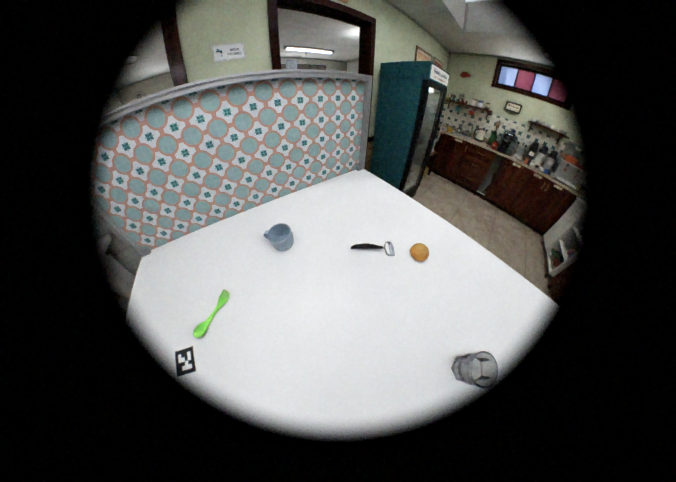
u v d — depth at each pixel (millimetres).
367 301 366
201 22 414
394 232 571
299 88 531
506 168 1593
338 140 790
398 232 570
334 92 626
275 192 721
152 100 237
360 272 442
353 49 2619
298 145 669
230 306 324
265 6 546
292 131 616
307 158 735
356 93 693
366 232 576
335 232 577
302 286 402
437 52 1672
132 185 294
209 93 356
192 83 293
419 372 202
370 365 231
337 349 265
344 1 738
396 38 1191
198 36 452
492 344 203
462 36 1170
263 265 449
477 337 232
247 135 511
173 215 443
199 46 488
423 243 520
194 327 248
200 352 201
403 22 1106
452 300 335
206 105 369
